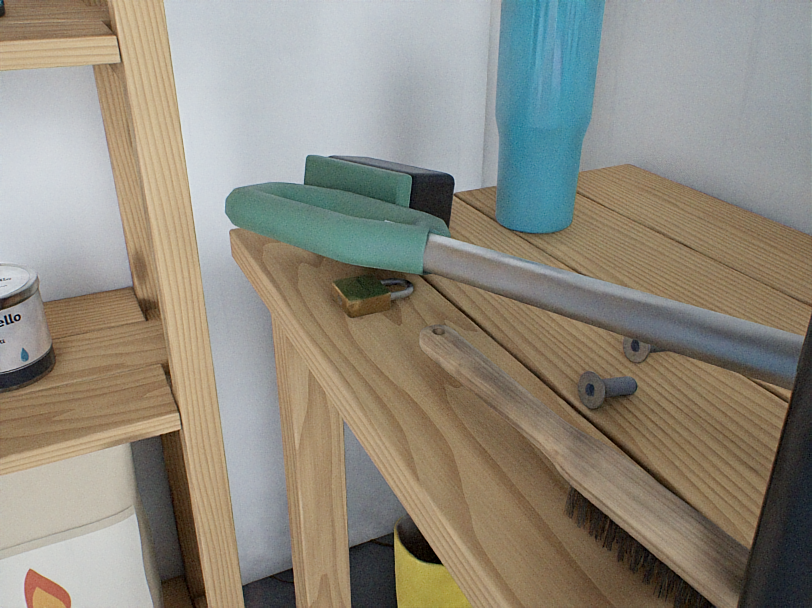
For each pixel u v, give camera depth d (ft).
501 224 2.429
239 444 4.180
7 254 3.247
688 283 2.061
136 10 2.061
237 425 4.122
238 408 4.079
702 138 2.708
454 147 3.987
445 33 3.697
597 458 1.223
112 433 2.565
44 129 3.108
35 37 2.030
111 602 3.249
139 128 2.189
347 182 2.033
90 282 3.449
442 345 1.516
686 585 1.147
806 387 0.692
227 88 3.355
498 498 1.312
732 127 2.584
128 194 3.217
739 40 2.493
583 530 1.246
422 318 1.885
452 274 1.495
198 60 3.254
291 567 4.742
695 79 2.686
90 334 3.126
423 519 1.343
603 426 1.498
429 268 1.541
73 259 3.374
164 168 2.266
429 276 2.101
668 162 2.877
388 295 1.901
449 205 2.060
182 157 2.276
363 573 4.709
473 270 1.449
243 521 4.420
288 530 4.602
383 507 4.877
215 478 2.819
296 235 1.645
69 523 3.039
